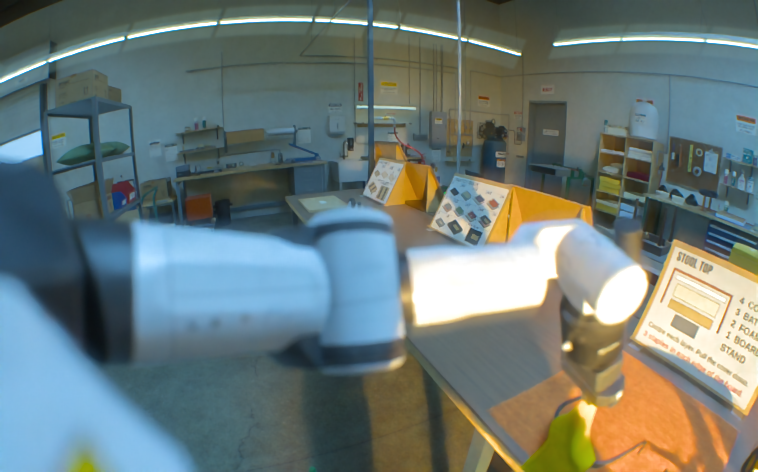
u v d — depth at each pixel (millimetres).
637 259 296
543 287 291
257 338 216
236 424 1580
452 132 6652
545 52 5292
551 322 919
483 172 6959
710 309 588
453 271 291
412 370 2036
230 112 4946
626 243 292
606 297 263
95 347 149
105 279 134
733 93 2259
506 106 6727
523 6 5340
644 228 2662
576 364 394
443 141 6550
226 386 1851
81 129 3895
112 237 146
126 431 55
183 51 4222
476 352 812
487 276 292
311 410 1718
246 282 205
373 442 1519
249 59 4728
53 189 118
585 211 1085
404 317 306
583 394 425
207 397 1746
